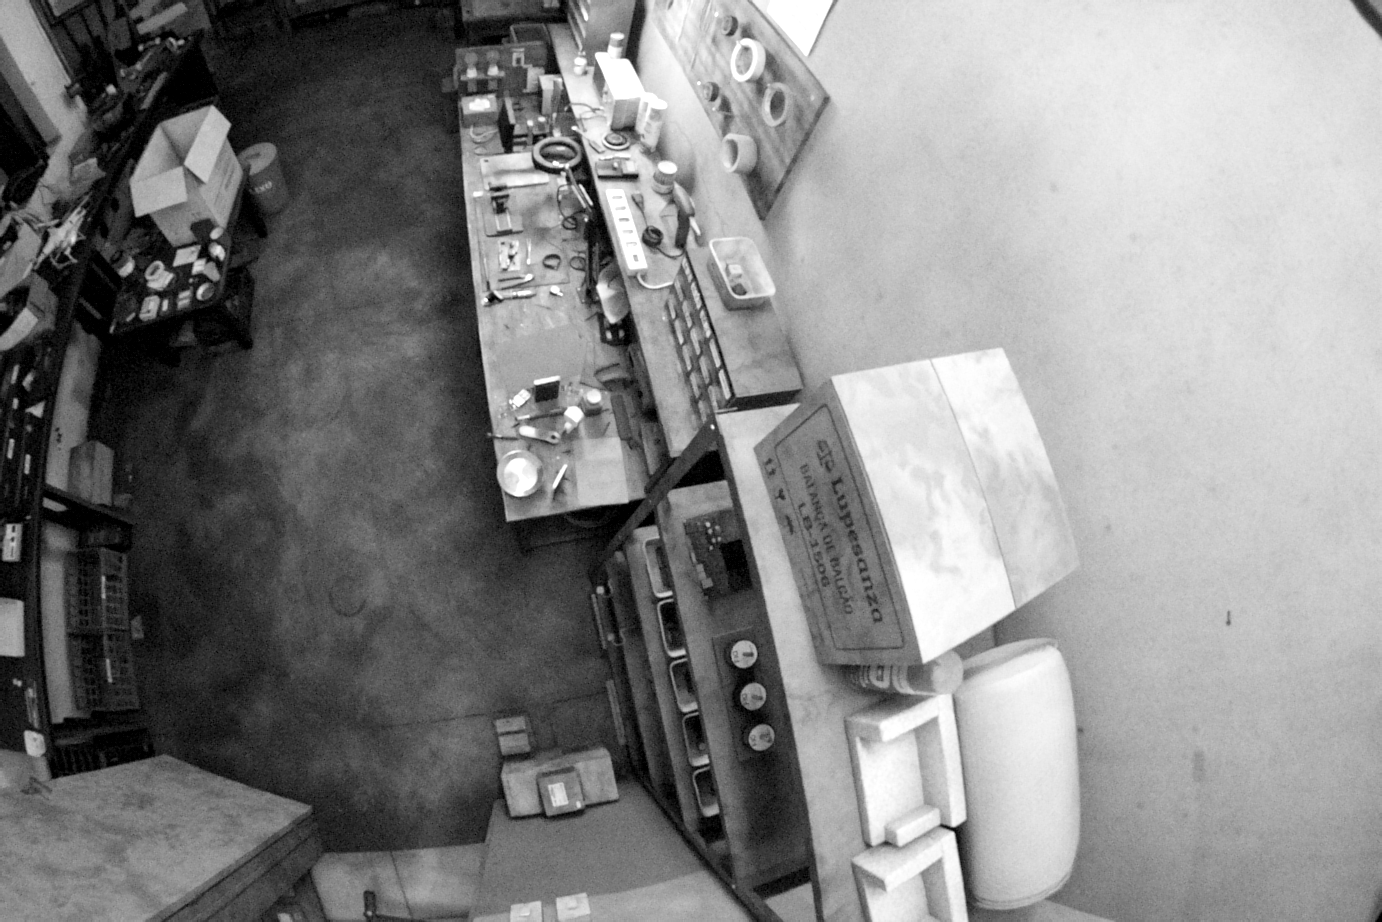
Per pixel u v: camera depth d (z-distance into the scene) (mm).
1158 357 389
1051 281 526
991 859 453
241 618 2120
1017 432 539
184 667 1986
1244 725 246
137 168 1649
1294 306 197
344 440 2463
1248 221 228
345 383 2554
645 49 1693
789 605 664
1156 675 394
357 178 2993
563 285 1884
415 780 2018
